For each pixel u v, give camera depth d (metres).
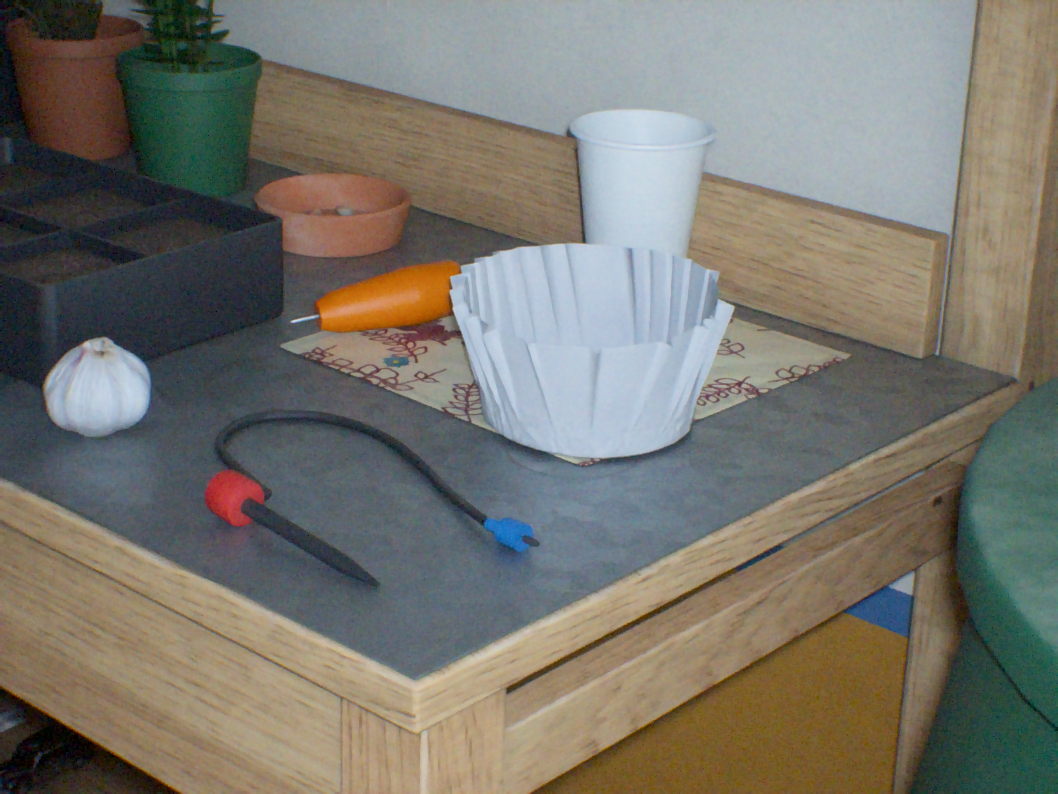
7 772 1.871
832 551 1.077
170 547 0.921
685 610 1.010
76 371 1.015
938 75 1.230
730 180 1.238
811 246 1.196
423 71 1.513
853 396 1.113
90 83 1.460
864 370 1.150
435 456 1.023
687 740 1.510
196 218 1.228
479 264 1.077
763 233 1.216
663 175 1.150
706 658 1.010
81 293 1.079
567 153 1.302
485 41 1.465
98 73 1.460
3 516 0.989
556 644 0.880
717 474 1.013
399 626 0.860
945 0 1.214
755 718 1.460
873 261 1.170
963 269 1.153
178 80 1.367
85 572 0.980
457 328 1.189
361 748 0.867
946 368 1.156
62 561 0.991
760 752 1.465
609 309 1.117
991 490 0.717
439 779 0.852
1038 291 1.139
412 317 1.173
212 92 1.377
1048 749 0.642
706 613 1.008
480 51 1.470
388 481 0.994
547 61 1.431
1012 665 0.642
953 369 1.155
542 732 0.923
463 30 1.476
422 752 0.842
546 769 0.933
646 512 0.970
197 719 0.950
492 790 0.882
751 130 1.331
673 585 0.935
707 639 1.006
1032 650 0.626
